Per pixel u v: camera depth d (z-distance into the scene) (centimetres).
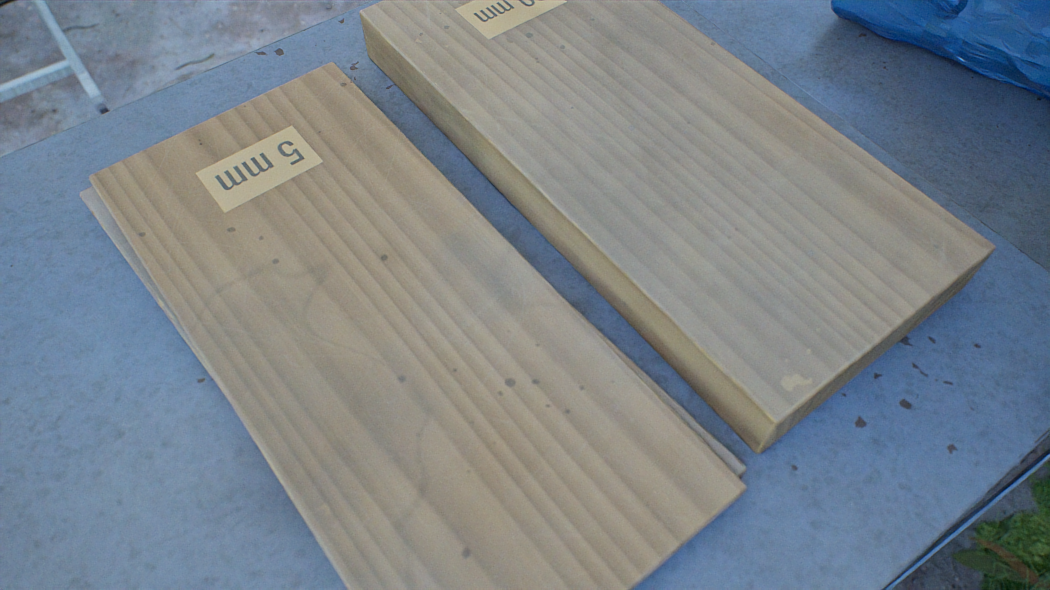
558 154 35.0
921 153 62.4
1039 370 32.3
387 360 30.9
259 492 29.4
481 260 33.6
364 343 31.3
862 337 29.7
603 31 39.7
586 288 34.6
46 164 38.8
